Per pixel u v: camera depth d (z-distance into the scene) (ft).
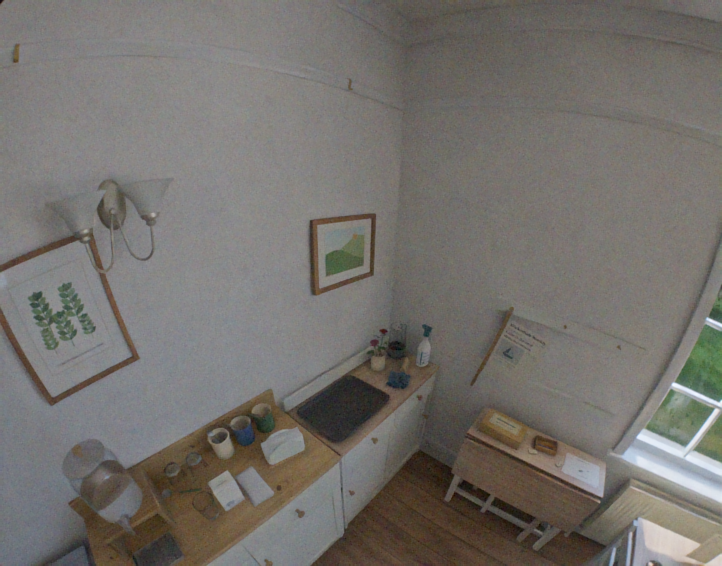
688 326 2.552
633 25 1.466
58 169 1.338
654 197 2.419
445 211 4.550
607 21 1.643
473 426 4.819
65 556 1.775
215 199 2.619
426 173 4.469
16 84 0.727
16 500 1.472
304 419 4.284
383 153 4.277
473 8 2.427
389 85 3.724
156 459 2.896
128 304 2.274
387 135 4.175
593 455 4.170
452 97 3.524
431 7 2.573
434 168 4.340
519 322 4.433
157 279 2.442
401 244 5.388
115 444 2.466
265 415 4.073
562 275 3.696
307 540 3.863
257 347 3.787
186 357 2.982
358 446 4.225
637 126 2.182
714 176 1.738
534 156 3.277
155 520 2.481
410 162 4.562
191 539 2.396
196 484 3.025
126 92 1.476
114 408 2.394
